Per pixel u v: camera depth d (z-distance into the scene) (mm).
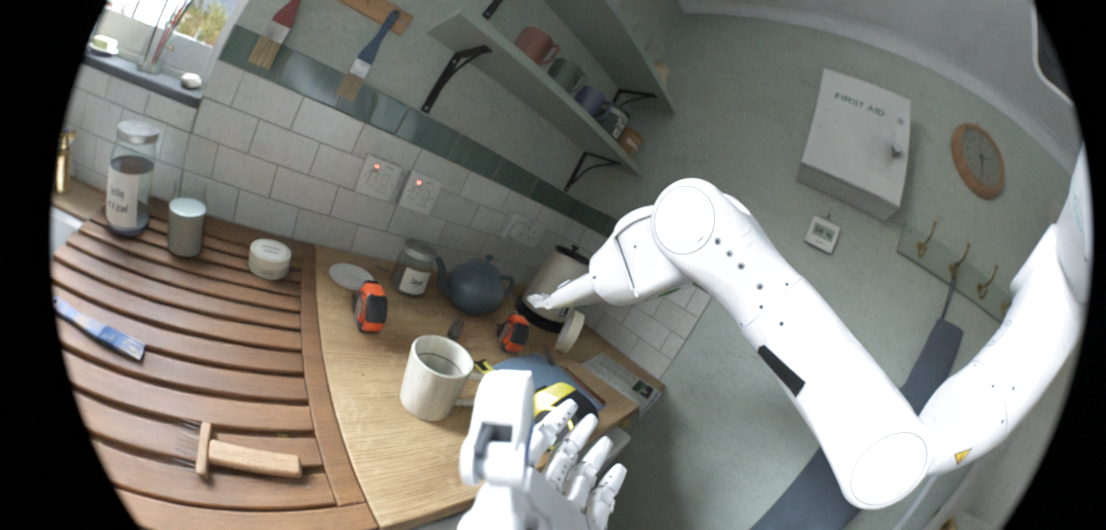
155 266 113
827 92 542
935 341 300
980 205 256
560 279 778
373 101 478
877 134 446
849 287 538
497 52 477
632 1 817
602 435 477
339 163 480
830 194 601
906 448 76
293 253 415
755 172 762
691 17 1002
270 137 345
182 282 153
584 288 382
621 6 799
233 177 306
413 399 288
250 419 132
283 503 91
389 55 459
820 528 282
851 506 263
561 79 624
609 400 567
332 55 373
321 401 221
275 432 149
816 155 554
